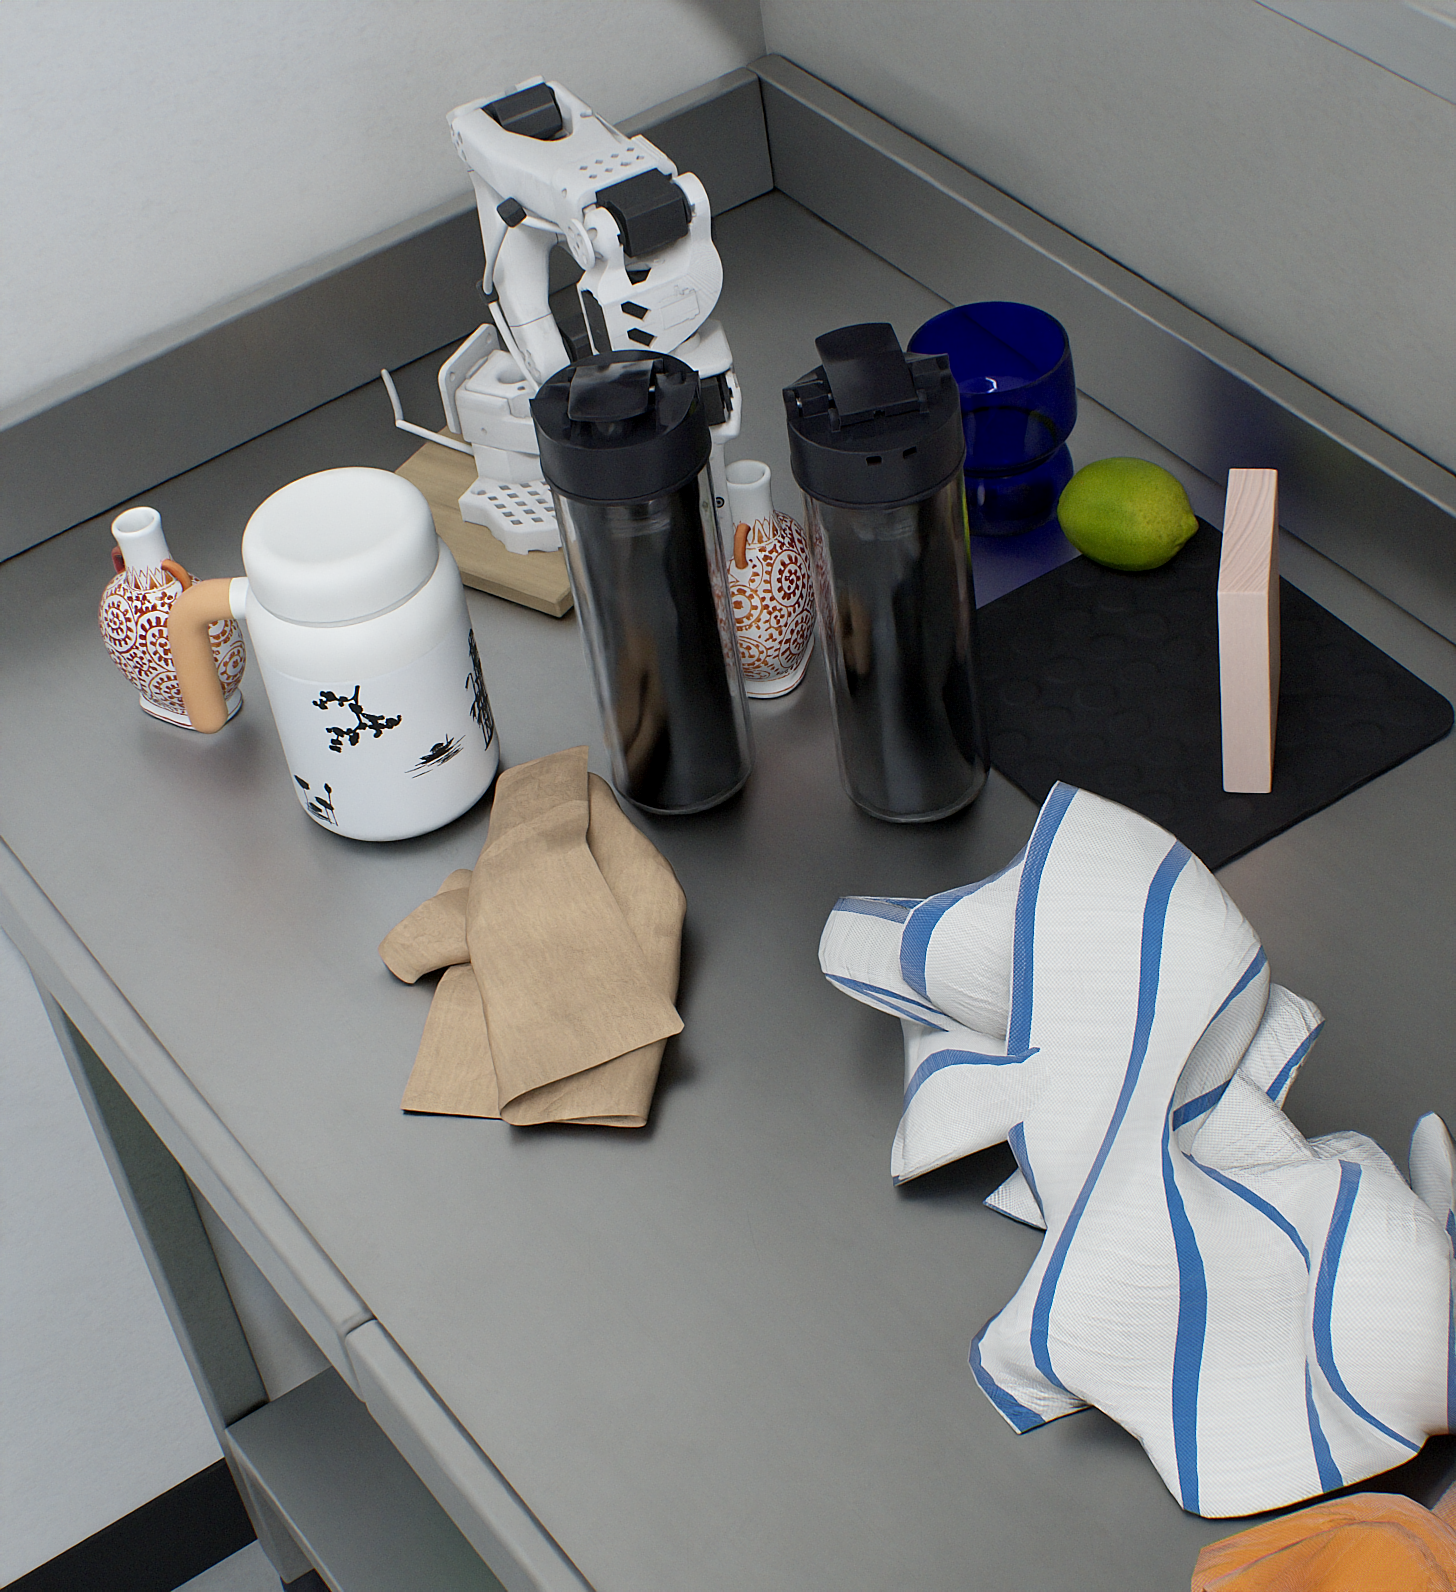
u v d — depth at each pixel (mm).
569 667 1596
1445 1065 1331
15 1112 1982
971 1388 1240
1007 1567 1177
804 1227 1311
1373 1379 1147
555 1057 1369
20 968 1924
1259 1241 1207
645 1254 1311
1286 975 1381
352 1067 1410
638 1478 1228
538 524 1640
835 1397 1245
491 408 1637
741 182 1886
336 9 1701
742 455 1710
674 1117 1365
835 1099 1361
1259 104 1494
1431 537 1498
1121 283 1645
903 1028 1379
